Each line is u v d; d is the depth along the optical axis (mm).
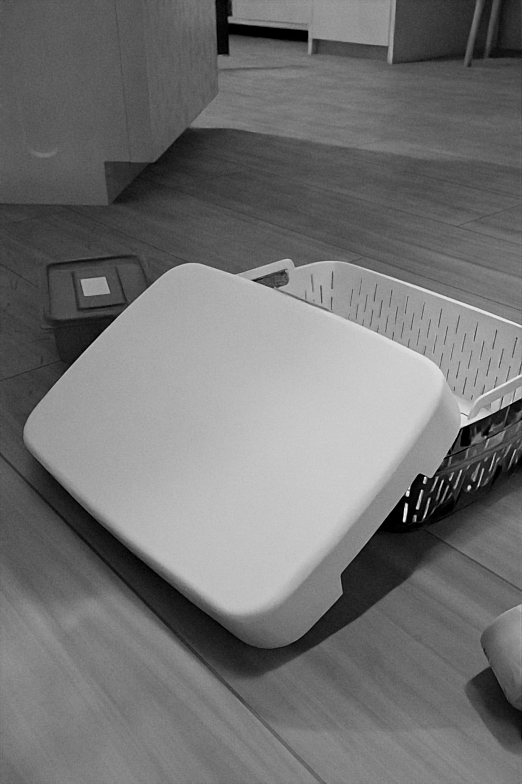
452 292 884
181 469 491
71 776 375
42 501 562
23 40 1097
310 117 1786
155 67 1140
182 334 567
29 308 863
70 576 494
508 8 2810
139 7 1056
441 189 1251
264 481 459
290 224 1107
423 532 526
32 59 1109
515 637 386
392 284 697
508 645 387
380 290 709
